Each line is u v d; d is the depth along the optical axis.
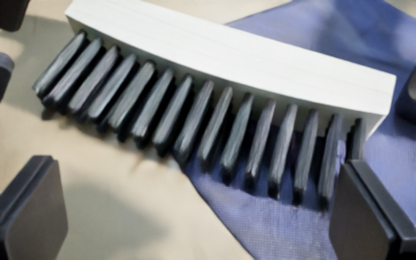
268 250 0.178
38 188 0.111
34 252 0.109
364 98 0.189
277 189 0.185
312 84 0.193
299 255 0.178
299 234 0.183
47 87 0.209
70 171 0.197
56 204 0.126
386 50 0.259
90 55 0.212
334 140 0.186
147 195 0.192
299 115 0.203
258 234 0.182
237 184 0.197
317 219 0.188
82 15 0.213
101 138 0.209
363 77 0.194
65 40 0.250
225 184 0.196
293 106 0.194
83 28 0.216
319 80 0.194
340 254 0.127
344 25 0.271
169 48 0.203
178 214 0.187
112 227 0.182
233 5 0.279
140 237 0.180
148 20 0.212
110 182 0.195
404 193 0.199
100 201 0.189
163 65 0.207
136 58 0.211
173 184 0.196
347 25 0.271
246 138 0.213
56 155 0.202
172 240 0.179
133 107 0.204
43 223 0.115
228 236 0.182
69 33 0.254
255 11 0.276
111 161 0.201
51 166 0.121
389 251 0.096
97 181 0.195
